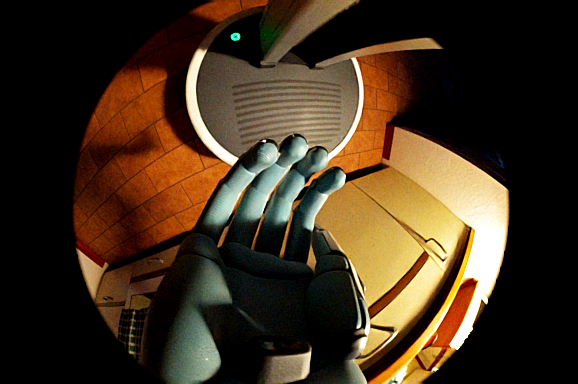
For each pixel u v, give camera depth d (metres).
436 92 0.638
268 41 0.118
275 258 0.068
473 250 0.278
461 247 0.279
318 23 0.057
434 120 0.926
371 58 0.386
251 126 0.282
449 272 0.245
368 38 0.083
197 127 0.229
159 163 0.394
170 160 0.416
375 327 0.235
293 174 0.089
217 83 0.187
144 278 0.385
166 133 0.345
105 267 0.355
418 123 0.842
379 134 0.761
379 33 0.063
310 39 0.162
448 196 0.446
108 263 0.399
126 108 0.176
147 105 0.231
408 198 0.586
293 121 0.311
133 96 0.170
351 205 0.617
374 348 0.171
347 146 0.734
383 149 0.854
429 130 0.933
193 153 0.454
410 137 0.591
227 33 0.111
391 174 0.777
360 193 0.672
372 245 0.445
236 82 0.203
